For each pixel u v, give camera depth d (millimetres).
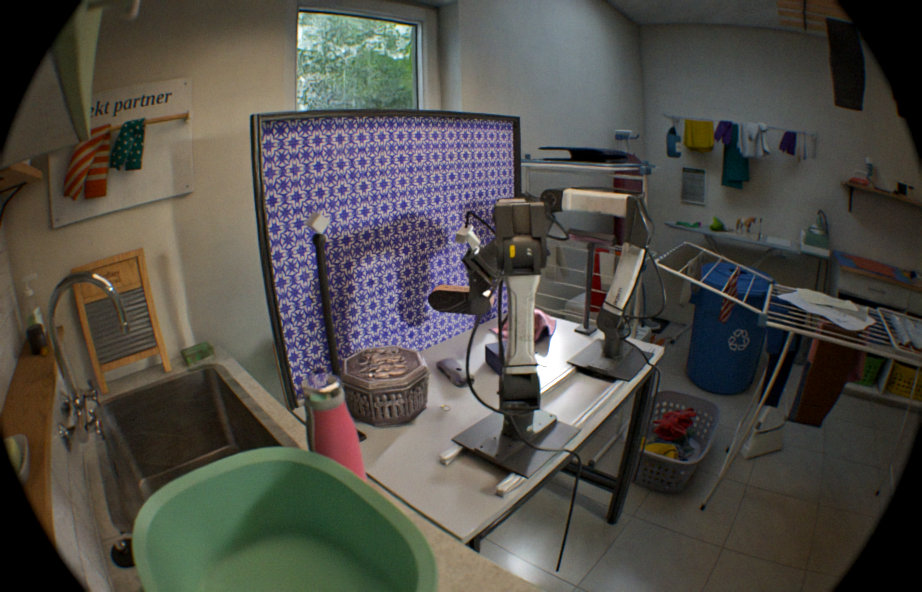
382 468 832
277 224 930
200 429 1029
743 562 1154
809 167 2337
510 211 804
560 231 2493
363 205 1095
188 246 1065
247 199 1176
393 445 907
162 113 892
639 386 1208
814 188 2353
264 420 820
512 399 865
